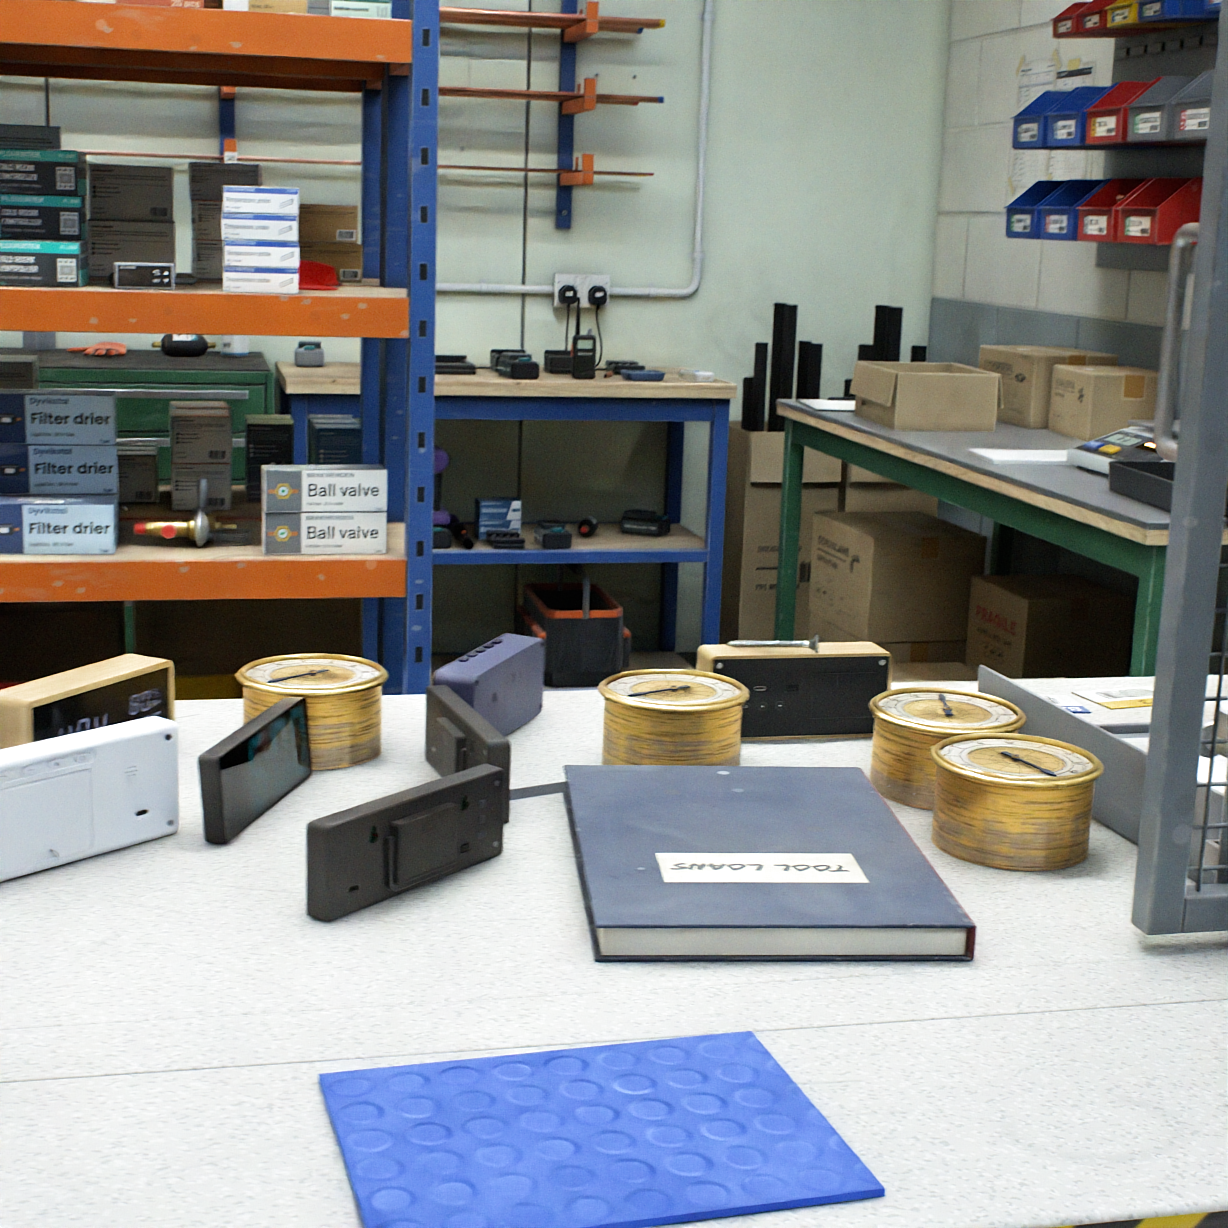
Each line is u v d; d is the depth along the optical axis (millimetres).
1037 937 1072
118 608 2968
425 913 1077
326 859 1049
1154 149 3963
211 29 2394
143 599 2529
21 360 2975
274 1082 864
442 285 4862
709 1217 757
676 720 1322
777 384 4986
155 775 1175
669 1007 960
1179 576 1007
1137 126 3536
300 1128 821
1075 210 3795
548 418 4534
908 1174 800
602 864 1104
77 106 4594
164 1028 916
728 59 4925
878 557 4133
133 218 2966
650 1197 765
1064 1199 783
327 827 1046
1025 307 4615
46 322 2425
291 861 1155
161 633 2947
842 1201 774
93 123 4610
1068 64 4360
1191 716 1023
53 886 1099
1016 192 4648
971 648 4162
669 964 1016
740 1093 859
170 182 2967
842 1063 903
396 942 1033
